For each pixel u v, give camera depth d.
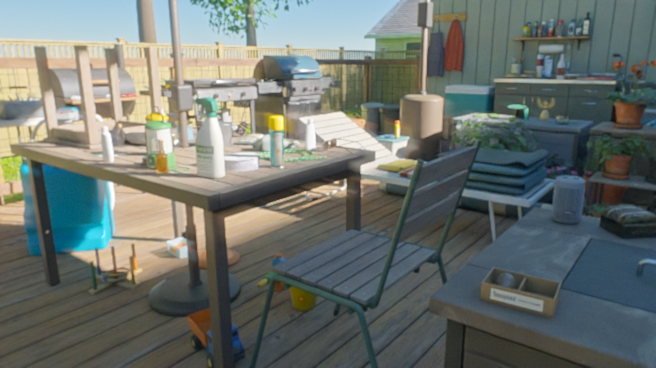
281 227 3.271
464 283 1.058
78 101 3.459
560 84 5.415
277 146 1.691
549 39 5.935
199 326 1.916
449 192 1.474
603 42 5.595
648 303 0.971
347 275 1.520
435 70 6.898
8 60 3.691
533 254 1.216
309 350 1.875
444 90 6.925
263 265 2.660
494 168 2.829
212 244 1.472
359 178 2.063
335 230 3.210
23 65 3.777
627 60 5.494
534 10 5.983
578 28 5.654
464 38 6.605
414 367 1.768
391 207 3.714
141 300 2.274
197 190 1.417
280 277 1.525
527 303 0.932
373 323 2.066
